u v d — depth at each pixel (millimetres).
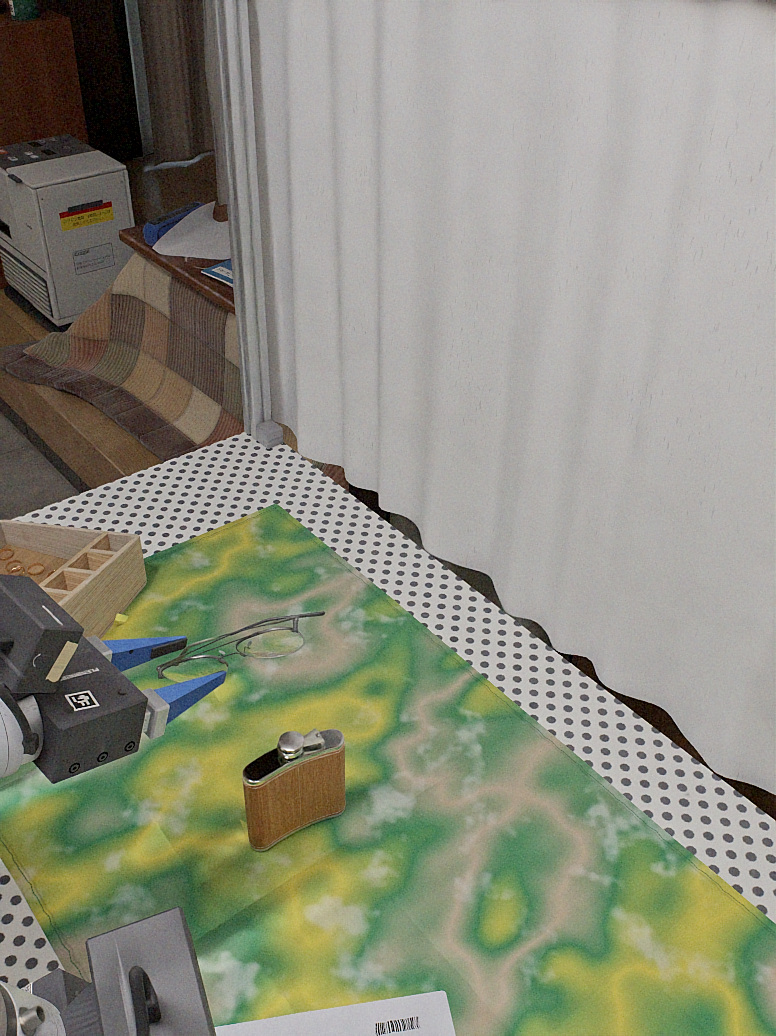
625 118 811
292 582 1208
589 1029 790
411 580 1216
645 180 816
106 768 984
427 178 1036
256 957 833
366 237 1156
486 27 896
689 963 834
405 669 1097
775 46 697
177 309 2435
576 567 1050
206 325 2345
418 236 1086
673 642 1005
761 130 727
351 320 1229
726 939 852
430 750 1008
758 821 947
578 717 1046
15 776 974
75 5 3688
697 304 818
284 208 1268
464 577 1391
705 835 934
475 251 1010
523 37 870
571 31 824
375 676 1088
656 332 865
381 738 1019
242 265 1300
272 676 1085
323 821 939
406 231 1096
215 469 1397
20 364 2701
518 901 877
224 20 1131
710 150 757
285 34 1121
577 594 1069
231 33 1140
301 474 1390
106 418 2529
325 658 1108
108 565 1108
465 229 1008
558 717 1046
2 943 840
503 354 1049
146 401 2551
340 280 1214
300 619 1157
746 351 808
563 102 856
